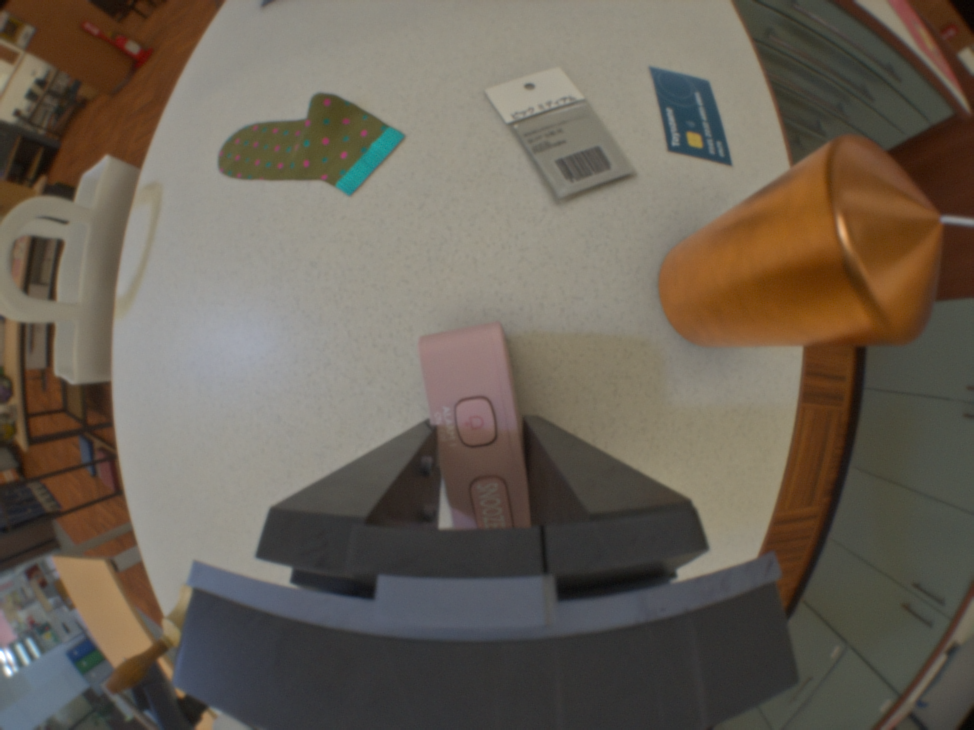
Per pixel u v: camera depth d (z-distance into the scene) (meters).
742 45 0.150
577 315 0.185
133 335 0.230
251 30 0.199
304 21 0.192
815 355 0.943
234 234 0.207
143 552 0.253
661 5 0.156
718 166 0.167
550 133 0.175
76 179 1.442
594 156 0.172
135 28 1.349
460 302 0.191
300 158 0.190
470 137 0.185
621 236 0.179
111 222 0.227
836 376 0.930
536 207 0.183
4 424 0.584
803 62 0.293
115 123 1.337
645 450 0.184
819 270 0.061
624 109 0.172
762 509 0.176
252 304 0.208
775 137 0.157
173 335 0.220
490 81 0.180
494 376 0.122
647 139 0.172
